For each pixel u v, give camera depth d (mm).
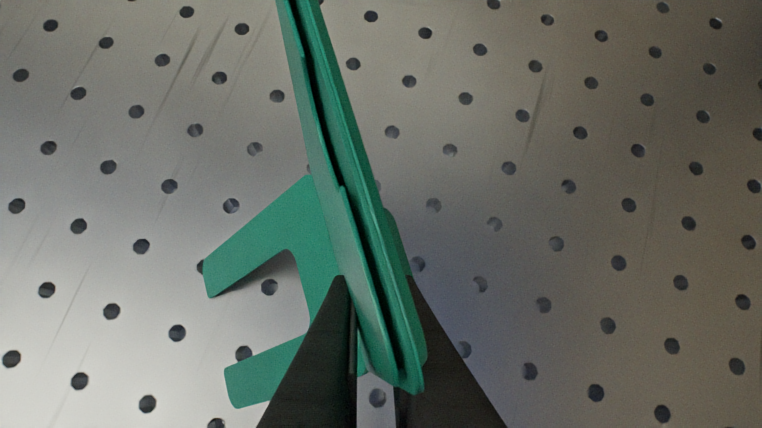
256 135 211
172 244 196
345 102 52
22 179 199
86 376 190
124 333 186
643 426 187
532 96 223
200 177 204
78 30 219
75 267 191
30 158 202
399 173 210
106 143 206
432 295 196
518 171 213
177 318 188
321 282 137
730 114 227
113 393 180
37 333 184
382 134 214
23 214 196
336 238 87
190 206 200
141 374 182
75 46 217
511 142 217
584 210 210
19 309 186
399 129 215
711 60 234
